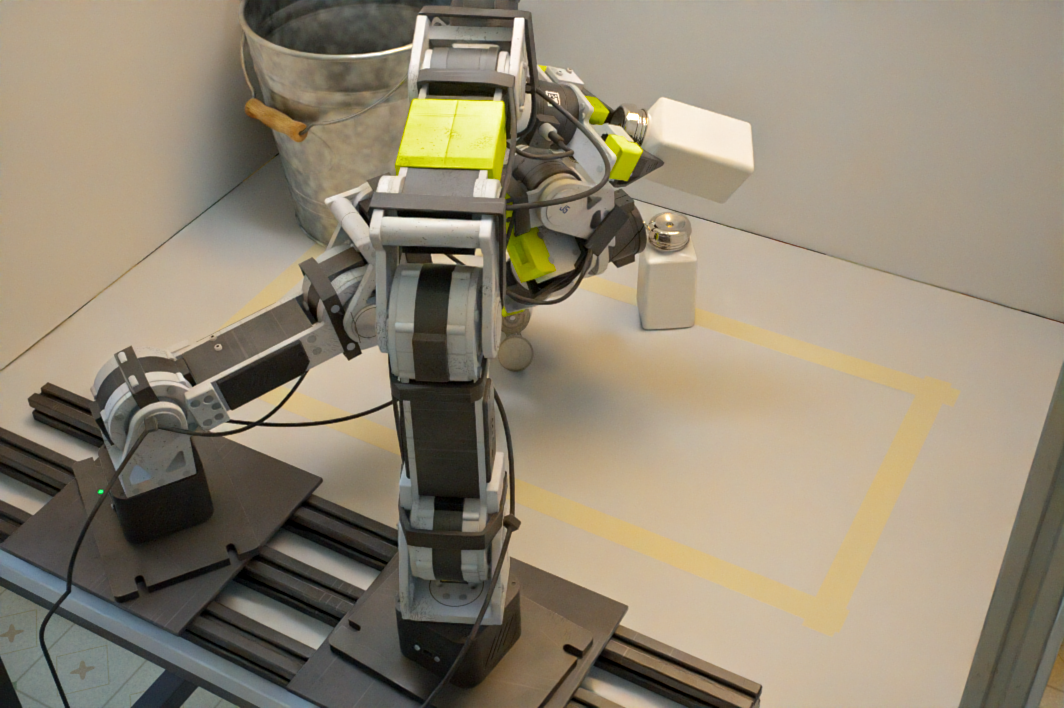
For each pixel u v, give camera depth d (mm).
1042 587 651
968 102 1397
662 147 1183
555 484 1323
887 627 1186
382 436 1379
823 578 1228
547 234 1265
